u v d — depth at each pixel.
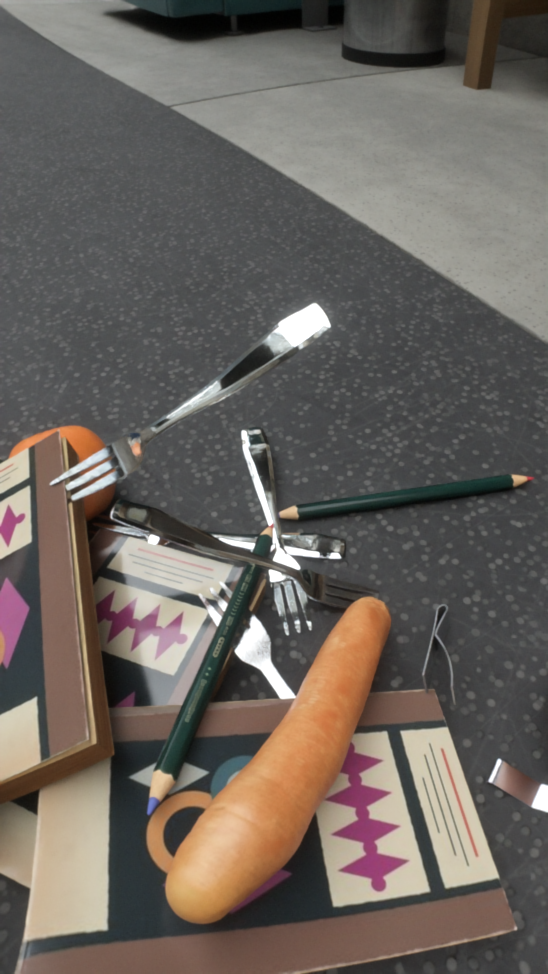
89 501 0.347
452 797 0.251
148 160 0.805
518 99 1.037
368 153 0.814
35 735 0.212
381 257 0.609
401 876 0.222
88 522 0.376
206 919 0.179
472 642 0.320
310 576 0.332
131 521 0.299
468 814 0.246
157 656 0.298
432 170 0.772
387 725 0.271
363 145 0.837
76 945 0.185
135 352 0.499
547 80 1.155
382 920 0.208
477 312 0.540
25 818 0.246
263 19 1.633
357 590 0.339
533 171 0.779
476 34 1.014
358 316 0.536
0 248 0.634
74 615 0.239
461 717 0.293
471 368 0.483
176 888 0.180
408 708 0.280
